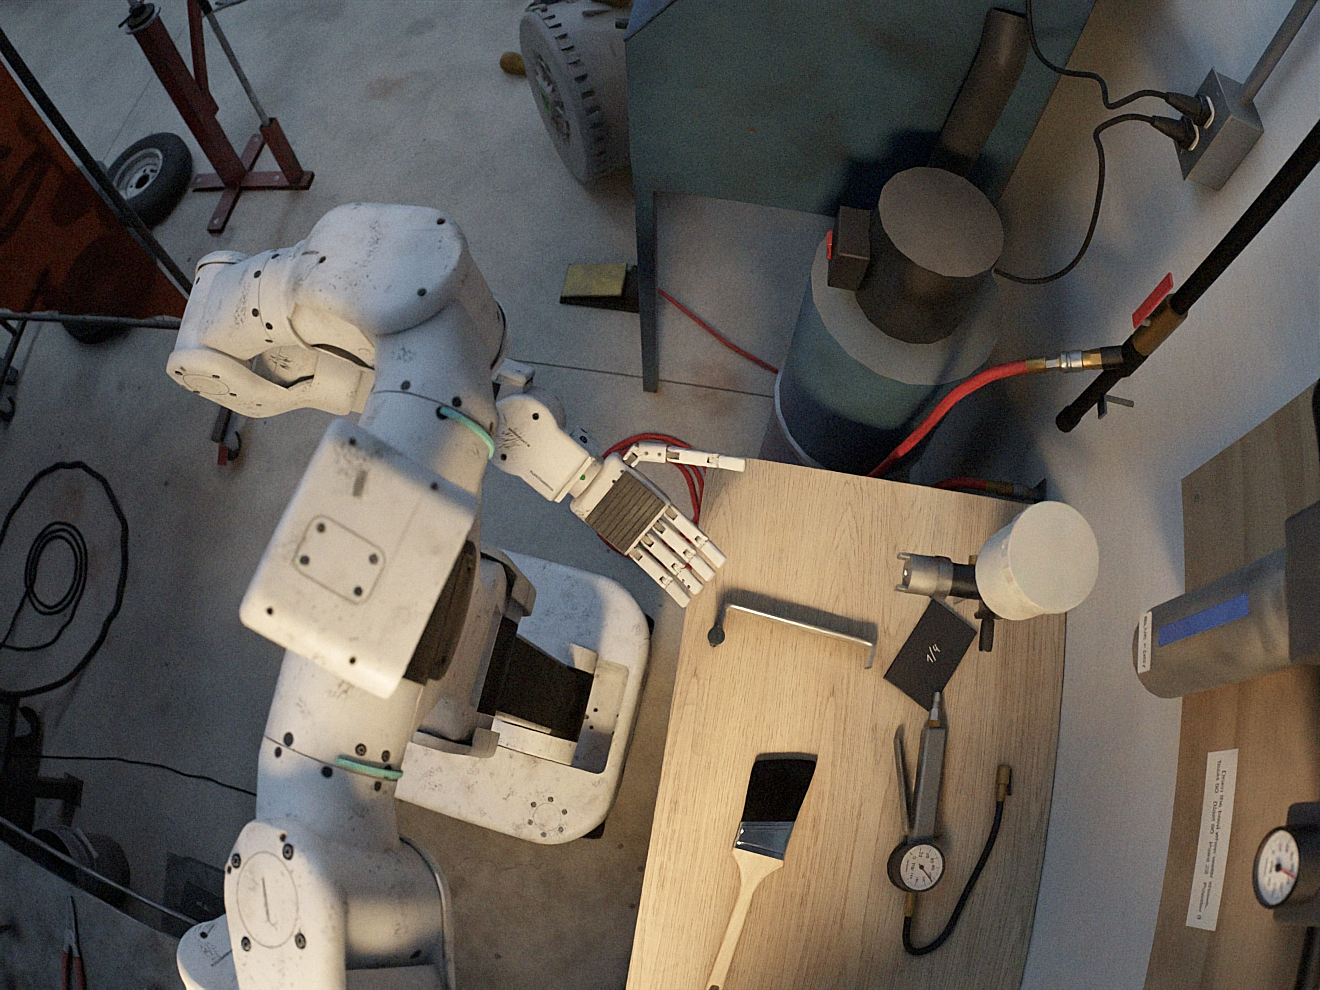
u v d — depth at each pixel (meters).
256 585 0.398
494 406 0.604
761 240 2.244
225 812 1.779
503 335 0.686
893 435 1.231
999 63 0.863
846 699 0.993
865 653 1.010
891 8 0.884
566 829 1.434
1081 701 0.929
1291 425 0.541
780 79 1.050
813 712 0.989
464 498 0.460
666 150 1.239
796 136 1.156
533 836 1.431
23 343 2.212
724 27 0.975
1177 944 0.554
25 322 2.100
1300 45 0.489
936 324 1.032
